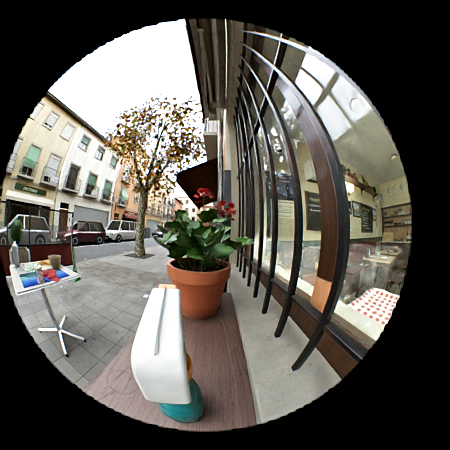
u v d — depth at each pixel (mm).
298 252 211
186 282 314
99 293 1522
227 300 465
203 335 260
